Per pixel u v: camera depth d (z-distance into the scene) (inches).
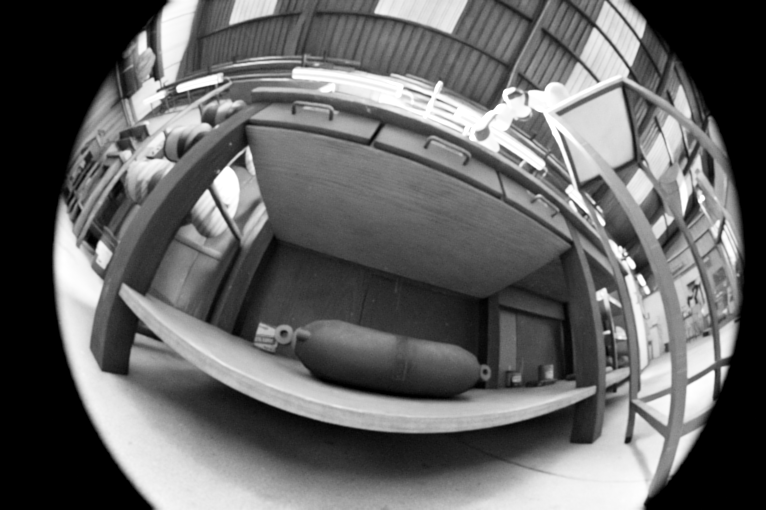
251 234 36.54
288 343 14.08
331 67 60.91
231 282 30.84
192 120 46.25
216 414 9.52
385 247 31.57
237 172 42.14
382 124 20.13
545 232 21.99
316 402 7.31
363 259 35.97
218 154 12.63
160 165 18.50
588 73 60.84
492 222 22.90
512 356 42.15
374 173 19.85
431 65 100.49
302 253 38.71
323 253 36.80
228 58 70.37
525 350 44.08
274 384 7.42
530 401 12.04
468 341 40.82
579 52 49.61
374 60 99.37
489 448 16.31
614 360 31.65
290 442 11.81
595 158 9.61
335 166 19.51
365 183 21.19
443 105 73.55
